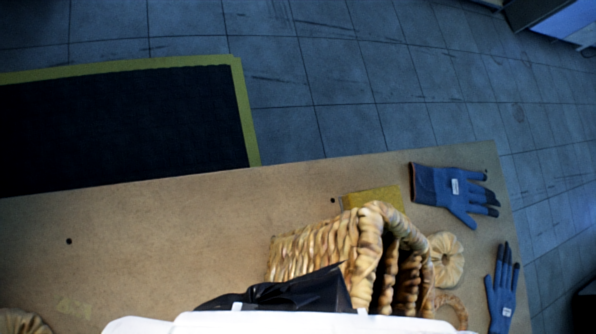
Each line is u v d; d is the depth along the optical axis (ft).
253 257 2.002
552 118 8.957
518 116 8.161
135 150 4.582
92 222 1.700
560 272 7.720
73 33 4.521
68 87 4.358
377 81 6.475
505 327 2.623
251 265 1.987
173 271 1.815
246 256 1.988
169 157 4.751
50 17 4.412
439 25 7.644
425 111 6.797
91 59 4.571
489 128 7.529
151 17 5.058
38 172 3.993
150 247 1.796
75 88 4.395
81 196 1.703
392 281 1.517
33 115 4.089
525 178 7.745
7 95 3.978
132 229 1.778
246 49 5.574
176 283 1.807
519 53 8.944
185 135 4.898
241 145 5.193
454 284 2.411
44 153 4.070
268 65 5.664
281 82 5.687
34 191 3.926
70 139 4.251
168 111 4.871
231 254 1.958
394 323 0.270
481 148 2.955
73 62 4.455
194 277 1.852
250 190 2.081
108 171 4.381
